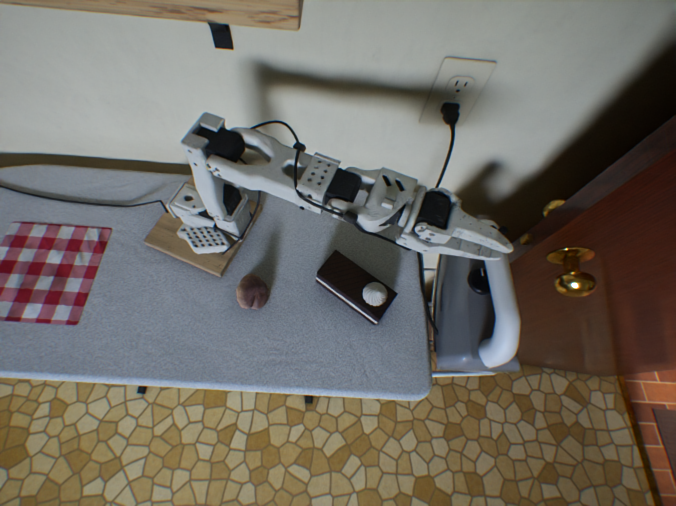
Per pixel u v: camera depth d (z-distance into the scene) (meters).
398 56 0.450
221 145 0.359
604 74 0.459
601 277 0.611
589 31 0.410
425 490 1.197
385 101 0.517
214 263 0.560
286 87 0.503
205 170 0.378
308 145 0.612
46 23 0.434
